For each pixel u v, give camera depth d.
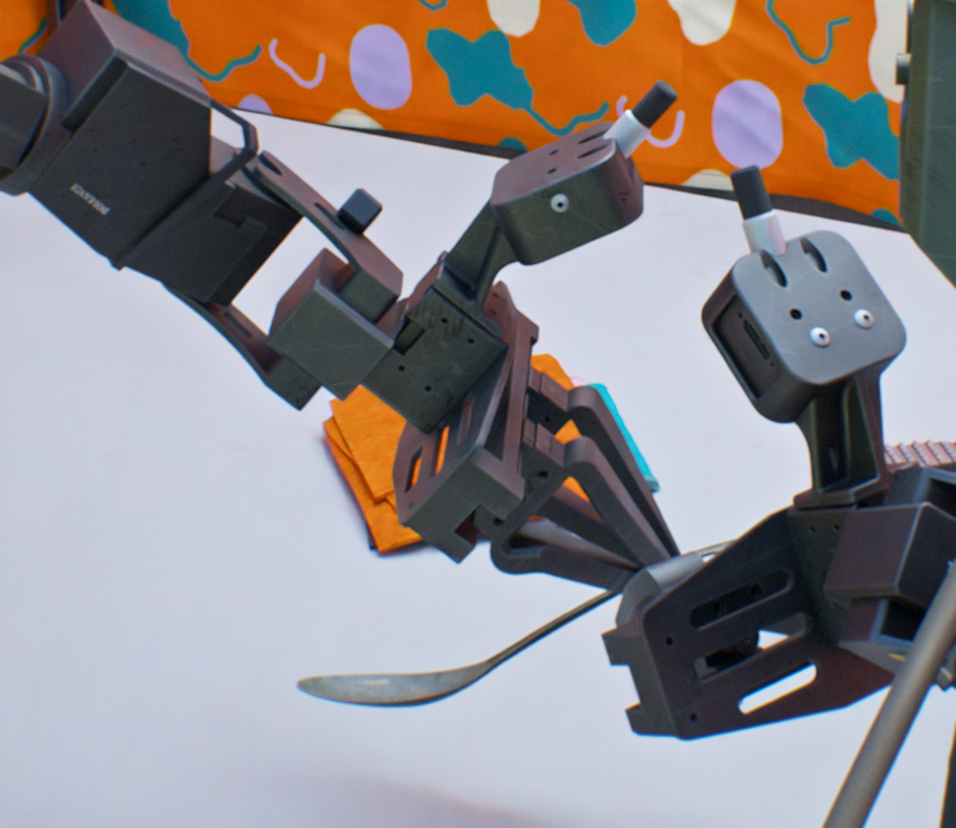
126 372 1.303
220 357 1.320
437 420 0.877
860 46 1.468
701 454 1.215
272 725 0.996
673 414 1.256
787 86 1.505
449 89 1.612
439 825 0.933
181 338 1.342
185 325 1.358
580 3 1.535
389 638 1.059
